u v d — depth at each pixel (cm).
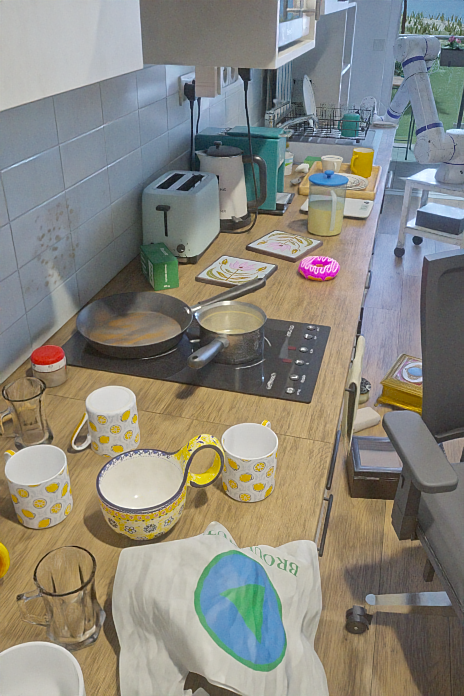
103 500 77.7
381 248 415.0
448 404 149.4
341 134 291.8
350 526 202.6
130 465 86.5
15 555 80.0
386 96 485.3
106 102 137.9
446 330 142.1
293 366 119.1
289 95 313.6
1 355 112.2
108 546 81.5
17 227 111.6
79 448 96.8
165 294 136.1
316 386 114.2
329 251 171.4
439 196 516.2
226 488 89.2
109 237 149.0
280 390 112.0
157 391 112.4
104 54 67.9
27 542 81.9
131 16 73.0
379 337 310.8
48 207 120.7
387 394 256.8
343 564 189.3
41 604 73.7
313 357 122.0
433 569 146.0
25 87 54.8
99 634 70.4
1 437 100.7
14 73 52.9
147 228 159.6
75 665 59.1
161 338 127.0
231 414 106.6
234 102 239.7
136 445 98.6
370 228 187.8
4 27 50.8
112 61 69.9
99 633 70.5
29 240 115.9
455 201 506.4
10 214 109.0
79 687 57.3
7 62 51.8
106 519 79.8
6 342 113.2
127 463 86.1
